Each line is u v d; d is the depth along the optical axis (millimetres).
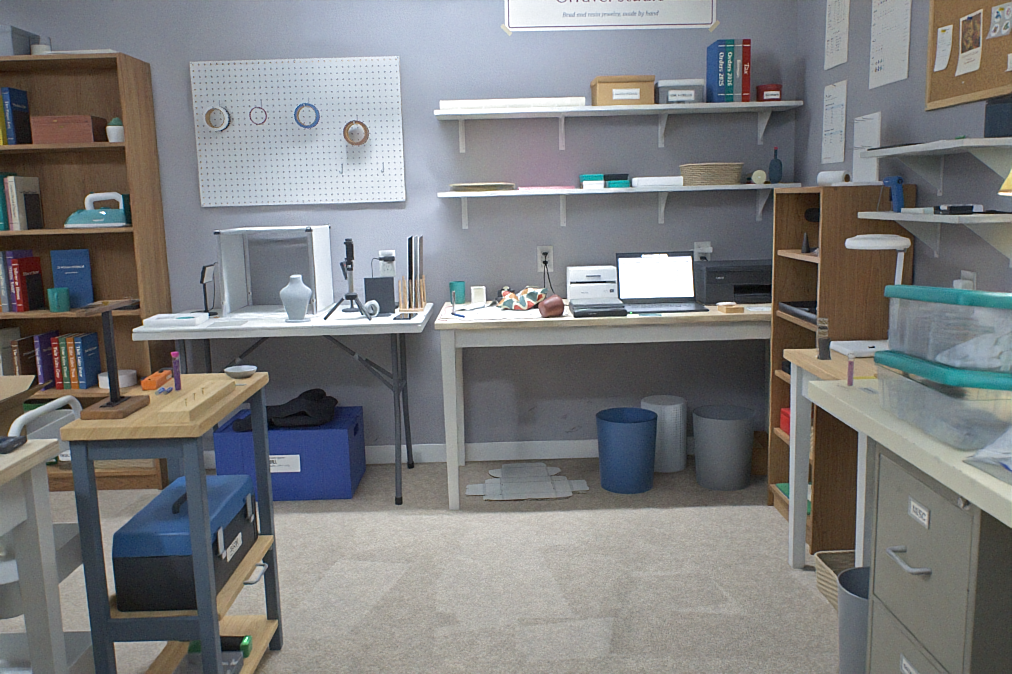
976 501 1310
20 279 3555
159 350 3634
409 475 3729
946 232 2460
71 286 3646
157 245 3644
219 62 3603
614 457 3406
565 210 3738
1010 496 1237
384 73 3617
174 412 1711
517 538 3005
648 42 3632
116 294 3750
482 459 3908
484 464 3855
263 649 2138
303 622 2442
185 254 3753
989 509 1275
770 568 2710
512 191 3488
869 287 2660
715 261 3661
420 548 2942
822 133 3381
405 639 2332
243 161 3669
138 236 3455
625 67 3647
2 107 3472
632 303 3449
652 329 3207
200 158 3665
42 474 1594
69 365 3630
